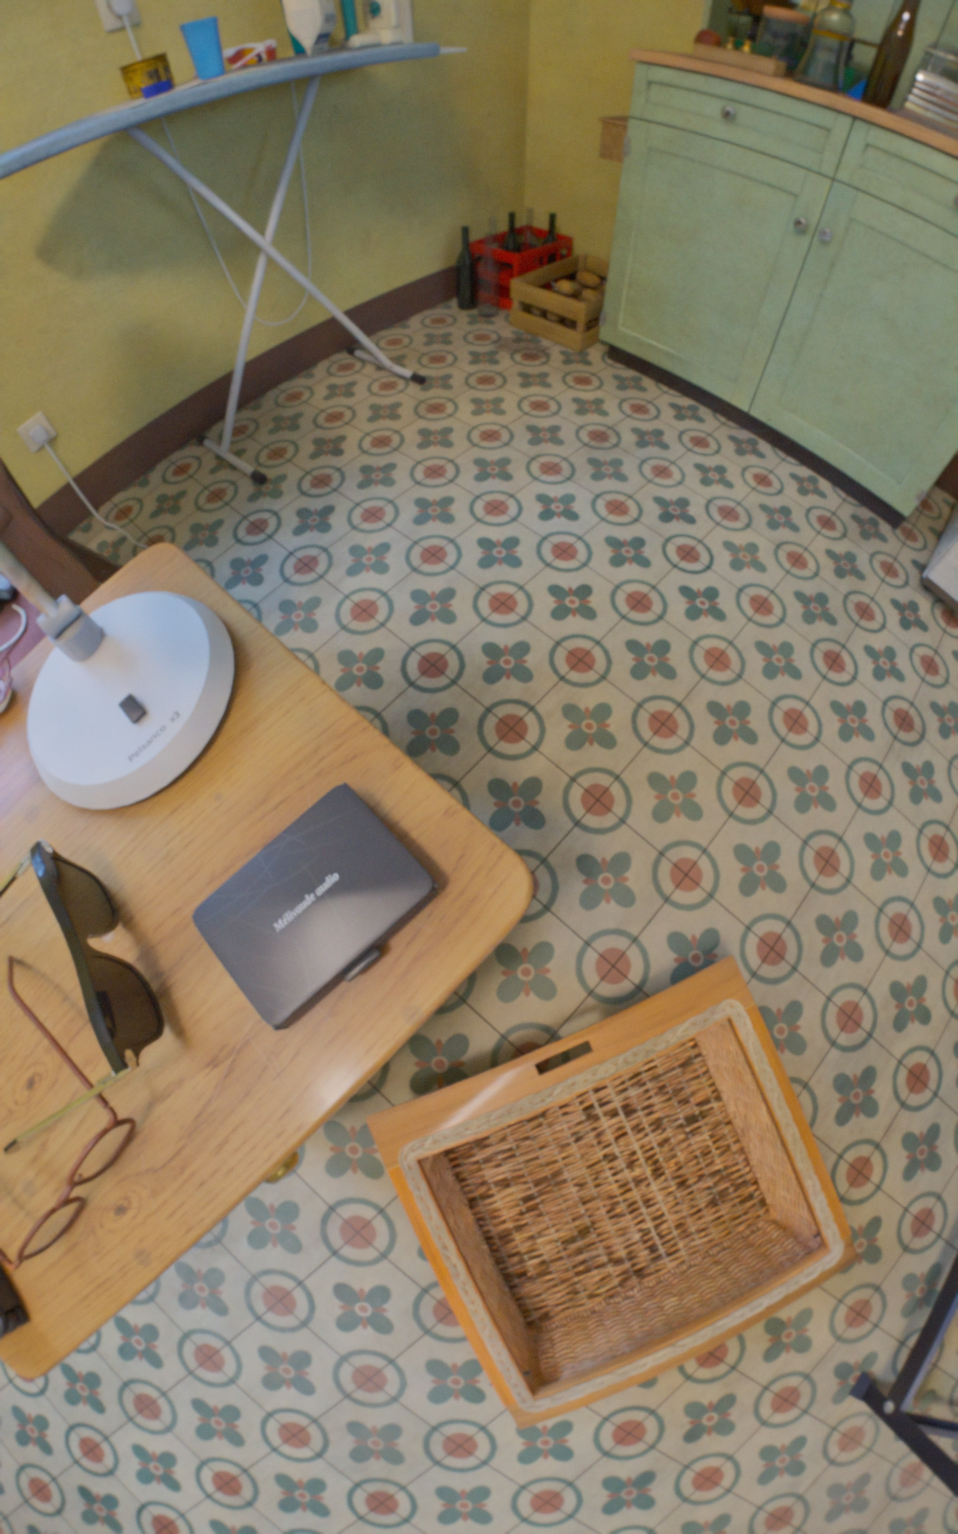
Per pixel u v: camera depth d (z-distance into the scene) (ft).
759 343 3.563
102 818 1.076
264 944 0.912
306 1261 2.319
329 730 1.143
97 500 4.156
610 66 3.023
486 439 4.354
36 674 1.213
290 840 0.977
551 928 2.973
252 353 4.291
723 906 2.998
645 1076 2.622
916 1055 2.635
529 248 5.249
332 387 4.717
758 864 3.078
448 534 3.947
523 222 5.099
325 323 4.590
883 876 3.031
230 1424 1.892
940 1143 2.426
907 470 3.476
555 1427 1.944
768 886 3.031
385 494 4.115
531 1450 1.887
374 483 4.166
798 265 2.848
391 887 0.948
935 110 1.663
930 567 3.618
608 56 2.946
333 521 4.020
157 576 1.309
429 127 3.459
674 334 4.027
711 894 3.023
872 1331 2.030
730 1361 2.052
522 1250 2.310
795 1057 2.683
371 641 3.616
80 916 0.872
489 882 1.032
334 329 4.717
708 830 3.155
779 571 3.852
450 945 0.992
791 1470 1.720
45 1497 1.532
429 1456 1.871
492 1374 1.658
